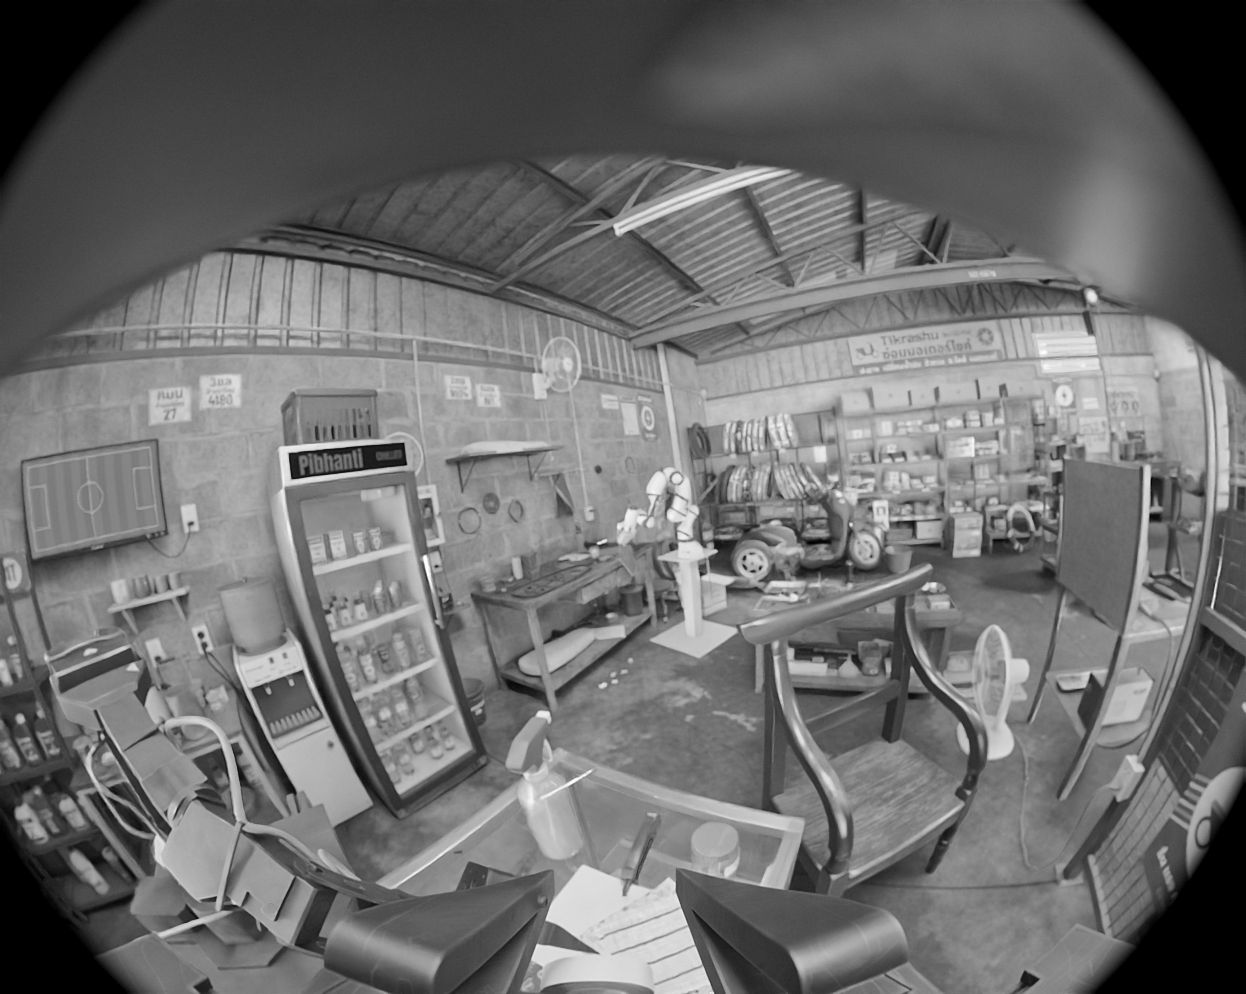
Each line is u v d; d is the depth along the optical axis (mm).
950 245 3042
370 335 1996
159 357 946
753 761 1545
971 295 3594
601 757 1767
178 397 1052
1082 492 800
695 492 5602
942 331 3963
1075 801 503
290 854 122
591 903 337
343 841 1078
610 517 3885
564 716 2184
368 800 1326
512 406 2891
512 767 391
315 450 1201
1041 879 346
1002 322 3401
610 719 2106
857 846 646
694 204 2412
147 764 103
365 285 1913
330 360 1733
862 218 2648
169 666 928
